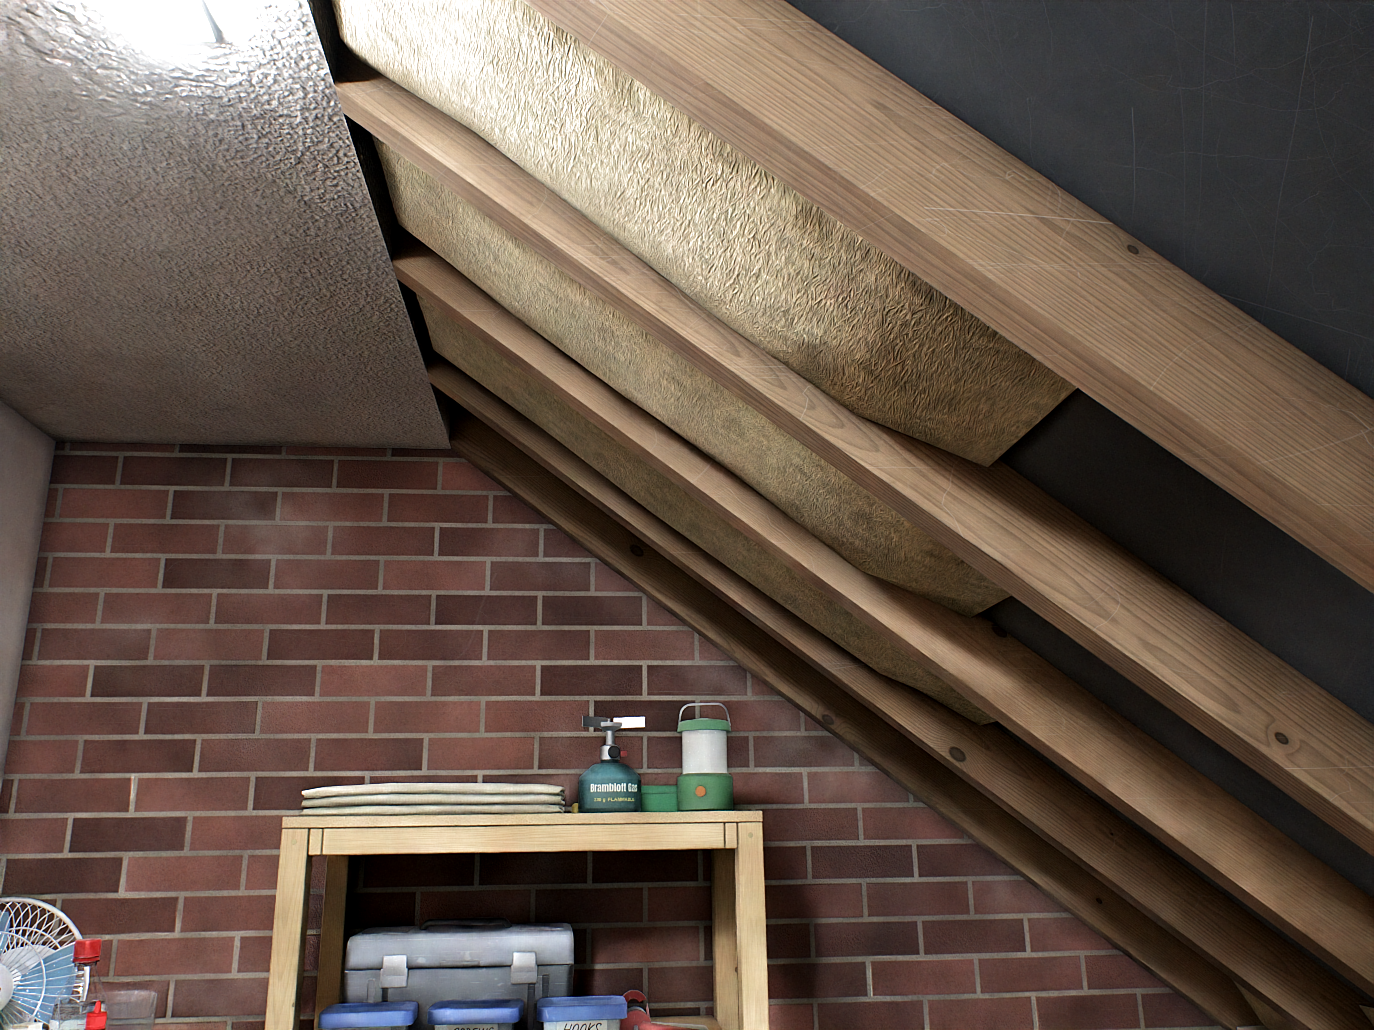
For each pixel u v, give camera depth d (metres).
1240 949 1.848
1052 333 0.793
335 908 2.078
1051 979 2.213
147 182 1.413
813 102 0.815
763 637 2.306
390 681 2.251
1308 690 1.144
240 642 2.243
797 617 1.937
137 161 1.369
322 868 2.137
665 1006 2.128
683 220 1.044
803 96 0.815
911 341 0.978
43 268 1.621
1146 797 1.503
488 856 2.174
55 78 1.218
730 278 1.072
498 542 2.356
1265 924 1.869
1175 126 0.709
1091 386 0.814
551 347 1.604
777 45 0.826
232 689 2.216
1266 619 1.107
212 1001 2.053
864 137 0.811
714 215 1.007
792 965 2.172
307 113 1.283
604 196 1.102
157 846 2.119
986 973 2.204
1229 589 1.105
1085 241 0.804
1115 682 1.445
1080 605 1.146
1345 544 0.777
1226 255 0.770
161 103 1.262
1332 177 0.667
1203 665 1.140
